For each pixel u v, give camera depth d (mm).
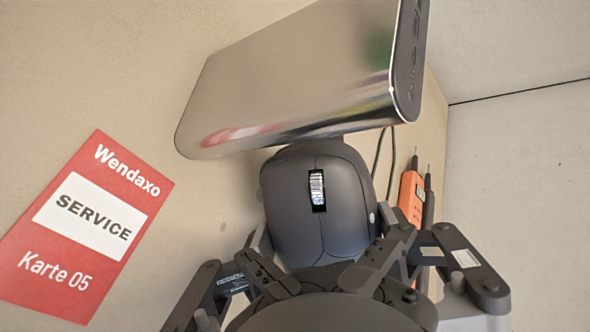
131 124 189
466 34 572
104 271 170
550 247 505
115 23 188
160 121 203
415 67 132
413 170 490
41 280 150
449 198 638
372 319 87
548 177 553
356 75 126
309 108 138
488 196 596
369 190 192
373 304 93
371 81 120
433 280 554
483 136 658
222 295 176
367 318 87
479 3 518
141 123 194
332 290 136
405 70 123
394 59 117
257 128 160
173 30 216
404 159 504
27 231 147
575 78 597
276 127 153
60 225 157
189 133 197
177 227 205
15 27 152
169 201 203
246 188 252
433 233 161
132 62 193
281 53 170
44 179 156
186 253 209
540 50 564
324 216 187
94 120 175
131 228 182
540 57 576
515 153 604
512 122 636
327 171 182
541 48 560
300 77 149
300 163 185
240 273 176
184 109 217
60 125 162
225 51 218
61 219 158
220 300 177
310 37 159
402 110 117
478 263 131
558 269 486
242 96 175
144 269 187
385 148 454
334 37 147
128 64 191
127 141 187
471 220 594
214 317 146
